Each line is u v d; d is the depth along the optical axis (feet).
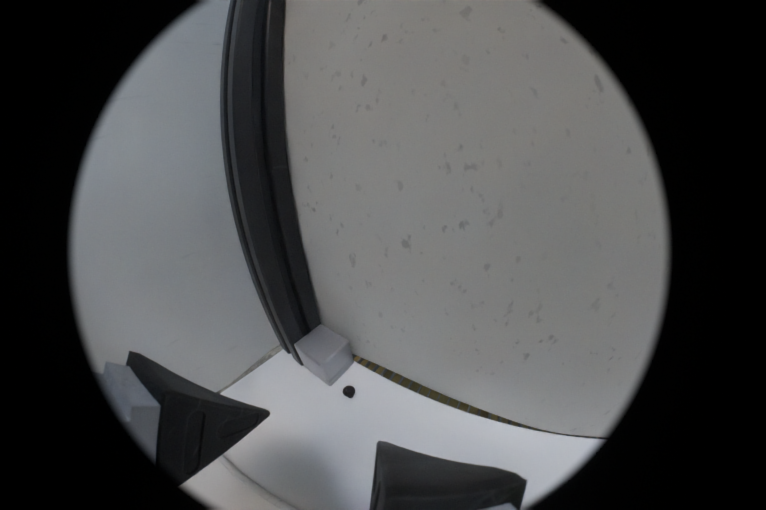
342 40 0.230
